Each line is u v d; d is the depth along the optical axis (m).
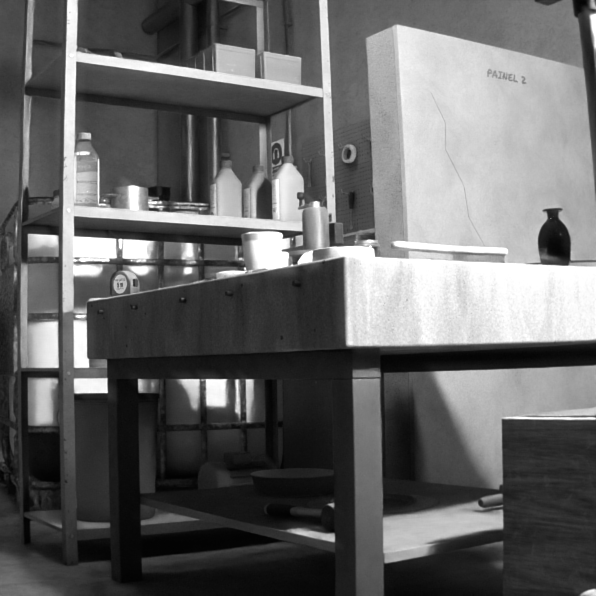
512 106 3.284
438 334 1.674
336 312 1.603
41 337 3.630
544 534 1.478
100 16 8.311
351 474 1.601
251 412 3.820
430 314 1.671
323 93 3.233
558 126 3.394
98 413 2.767
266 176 3.551
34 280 3.672
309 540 1.789
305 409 3.395
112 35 8.344
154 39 8.547
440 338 1.675
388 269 1.638
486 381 3.046
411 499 2.213
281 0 6.845
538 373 3.171
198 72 3.005
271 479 2.390
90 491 2.749
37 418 3.588
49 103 7.964
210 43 7.366
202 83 3.148
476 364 2.449
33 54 7.951
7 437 4.169
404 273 1.654
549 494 1.479
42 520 2.752
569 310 1.854
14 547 2.825
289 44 6.721
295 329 1.701
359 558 1.575
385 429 2.986
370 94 3.164
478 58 3.234
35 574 2.440
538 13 4.753
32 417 3.600
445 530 1.790
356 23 6.073
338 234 2.672
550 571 1.458
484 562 2.475
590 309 1.887
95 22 8.279
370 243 2.329
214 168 7.214
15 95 7.823
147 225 3.117
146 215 2.847
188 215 2.917
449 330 1.688
